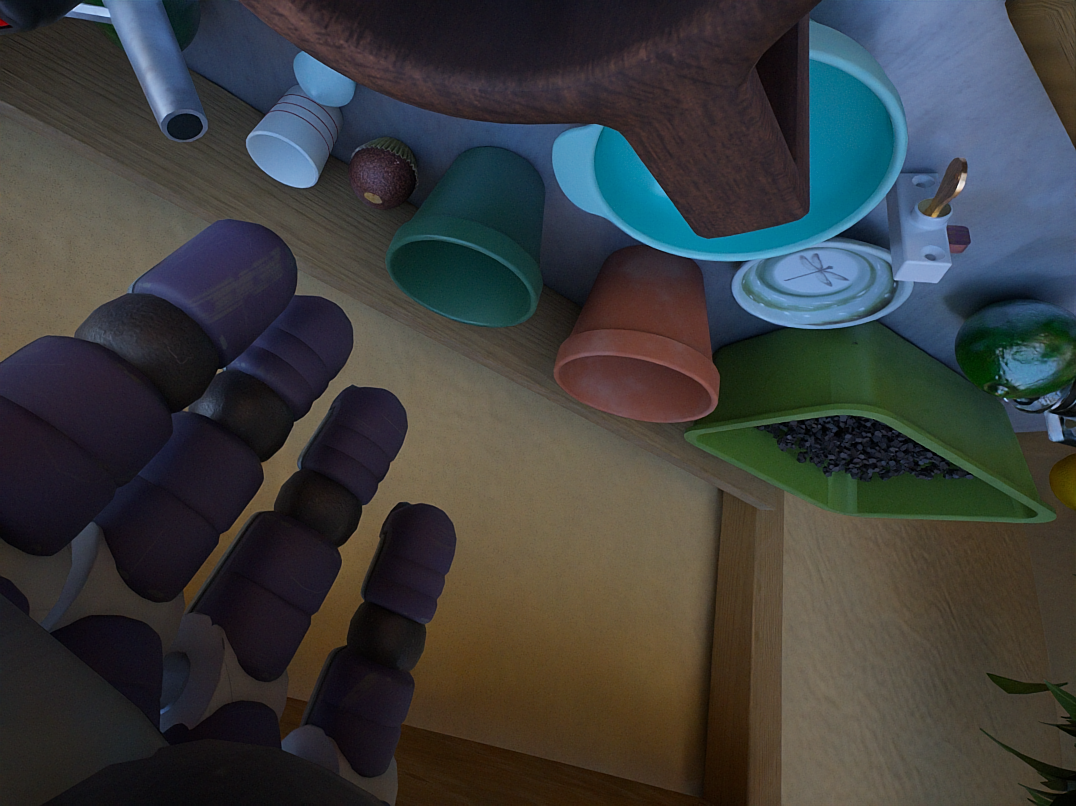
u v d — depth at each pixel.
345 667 0.076
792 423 0.440
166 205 0.400
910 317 0.363
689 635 0.523
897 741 0.625
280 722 0.292
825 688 0.593
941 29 0.214
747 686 0.477
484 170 0.325
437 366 0.473
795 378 0.374
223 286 0.059
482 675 0.414
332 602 0.378
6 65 0.310
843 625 0.639
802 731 0.559
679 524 0.558
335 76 0.307
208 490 0.063
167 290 0.056
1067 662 0.836
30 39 0.320
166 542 0.059
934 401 0.360
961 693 0.714
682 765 0.478
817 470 0.496
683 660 0.511
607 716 0.456
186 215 0.405
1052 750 0.785
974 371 0.312
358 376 0.435
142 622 0.056
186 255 0.060
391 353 0.455
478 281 0.379
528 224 0.318
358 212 0.395
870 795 0.580
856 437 0.409
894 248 0.262
